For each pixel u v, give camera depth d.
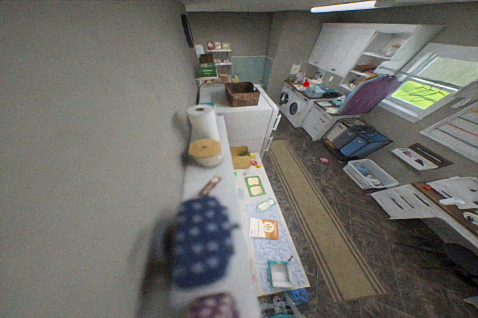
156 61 0.530
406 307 1.322
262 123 1.286
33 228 0.144
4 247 0.125
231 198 0.560
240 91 1.327
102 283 0.204
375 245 1.686
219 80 3.806
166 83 0.600
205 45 3.262
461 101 1.440
